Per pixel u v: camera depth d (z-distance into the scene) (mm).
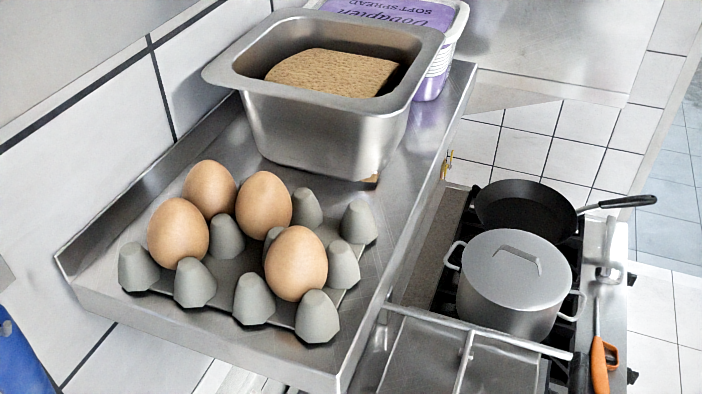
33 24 114
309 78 476
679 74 1785
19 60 113
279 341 362
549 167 2191
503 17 660
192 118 508
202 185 404
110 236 428
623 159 2051
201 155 519
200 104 515
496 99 787
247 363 372
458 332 924
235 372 719
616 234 1437
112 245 429
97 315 445
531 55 677
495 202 1466
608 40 632
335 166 469
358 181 490
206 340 373
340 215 456
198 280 371
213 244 407
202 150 524
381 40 515
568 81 680
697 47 1714
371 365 951
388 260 417
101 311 408
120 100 413
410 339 913
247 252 416
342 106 400
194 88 499
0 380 323
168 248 373
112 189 428
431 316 927
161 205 377
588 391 1094
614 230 1409
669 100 1850
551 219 1415
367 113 395
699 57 1730
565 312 1401
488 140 2215
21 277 363
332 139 448
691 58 1741
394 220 451
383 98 408
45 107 350
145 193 457
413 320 943
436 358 885
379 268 411
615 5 606
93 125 393
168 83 462
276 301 381
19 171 342
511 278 1074
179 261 372
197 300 375
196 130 506
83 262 406
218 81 428
